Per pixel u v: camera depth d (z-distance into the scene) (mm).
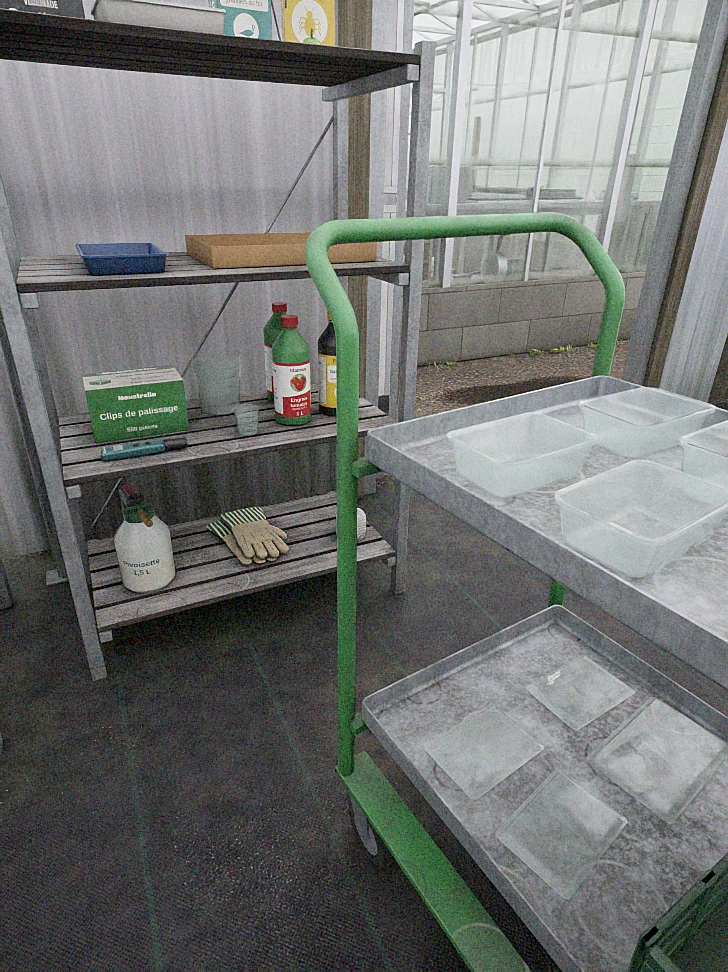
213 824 1082
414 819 925
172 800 1123
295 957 905
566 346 4115
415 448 771
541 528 598
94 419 1304
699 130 2149
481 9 5992
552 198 3780
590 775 857
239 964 897
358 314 1861
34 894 982
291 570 1528
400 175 1838
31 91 1381
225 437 1366
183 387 1356
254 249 1217
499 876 710
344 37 1556
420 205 1241
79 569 1255
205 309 1726
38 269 1149
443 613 1600
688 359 2674
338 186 1539
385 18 1586
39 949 915
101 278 1068
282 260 1248
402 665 1431
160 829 1074
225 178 1612
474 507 589
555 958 655
